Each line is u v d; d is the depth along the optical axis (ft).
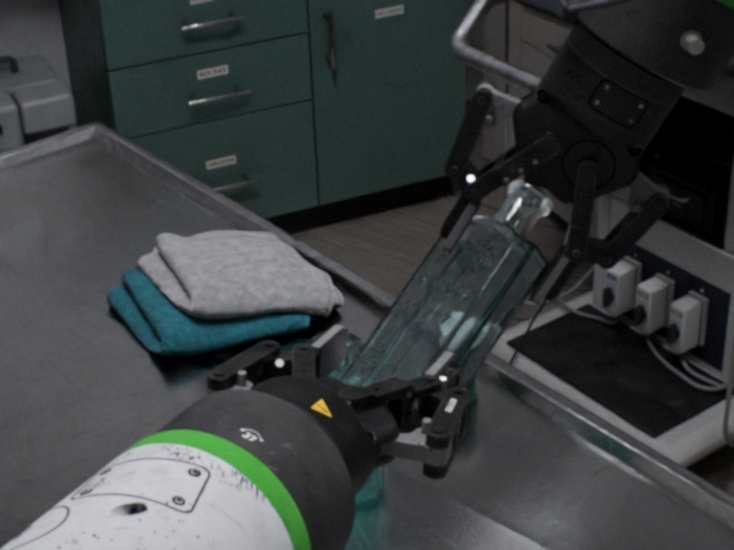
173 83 10.592
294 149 11.292
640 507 4.338
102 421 4.810
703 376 8.789
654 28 2.550
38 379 5.037
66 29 11.392
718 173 8.621
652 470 4.449
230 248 5.378
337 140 11.421
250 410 2.077
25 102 10.417
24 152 6.600
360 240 11.798
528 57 11.446
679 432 8.352
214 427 2.020
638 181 2.815
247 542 1.851
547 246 11.601
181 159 10.912
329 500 2.054
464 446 4.629
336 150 11.461
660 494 4.388
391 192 12.155
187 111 10.747
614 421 8.512
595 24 2.602
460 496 4.409
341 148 11.472
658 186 2.847
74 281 5.622
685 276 8.747
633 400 8.599
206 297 5.078
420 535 4.260
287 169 11.350
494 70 7.614
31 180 6.416
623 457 4.531
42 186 6.360
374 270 11.366
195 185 6.217
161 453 1.932
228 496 1.879
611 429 4.599
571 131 2.784
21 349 5.207
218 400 2.115
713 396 8.604
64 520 1.766
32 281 5.629
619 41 2.578
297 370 2.461
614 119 2.672
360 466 2.248
